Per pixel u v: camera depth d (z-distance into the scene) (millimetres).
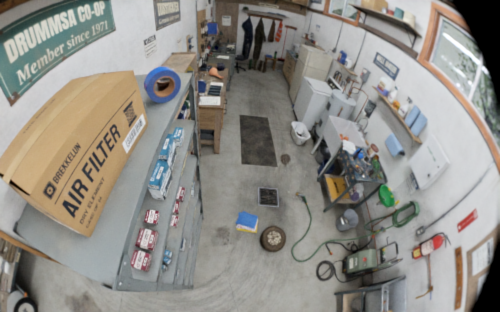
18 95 290
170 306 1610
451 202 493
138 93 455
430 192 821
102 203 378
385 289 1031
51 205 223
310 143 3131
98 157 343
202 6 2487
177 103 638
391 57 1192
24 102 326
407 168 1218
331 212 2281
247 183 2596
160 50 1334
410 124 1068
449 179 550
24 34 210
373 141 1896
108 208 385
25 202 376
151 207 724
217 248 2046
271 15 3873
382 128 1678
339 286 1624
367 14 1295
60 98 350
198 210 1810
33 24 222
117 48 765
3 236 255
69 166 261
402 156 1309
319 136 2891
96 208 355
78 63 530
